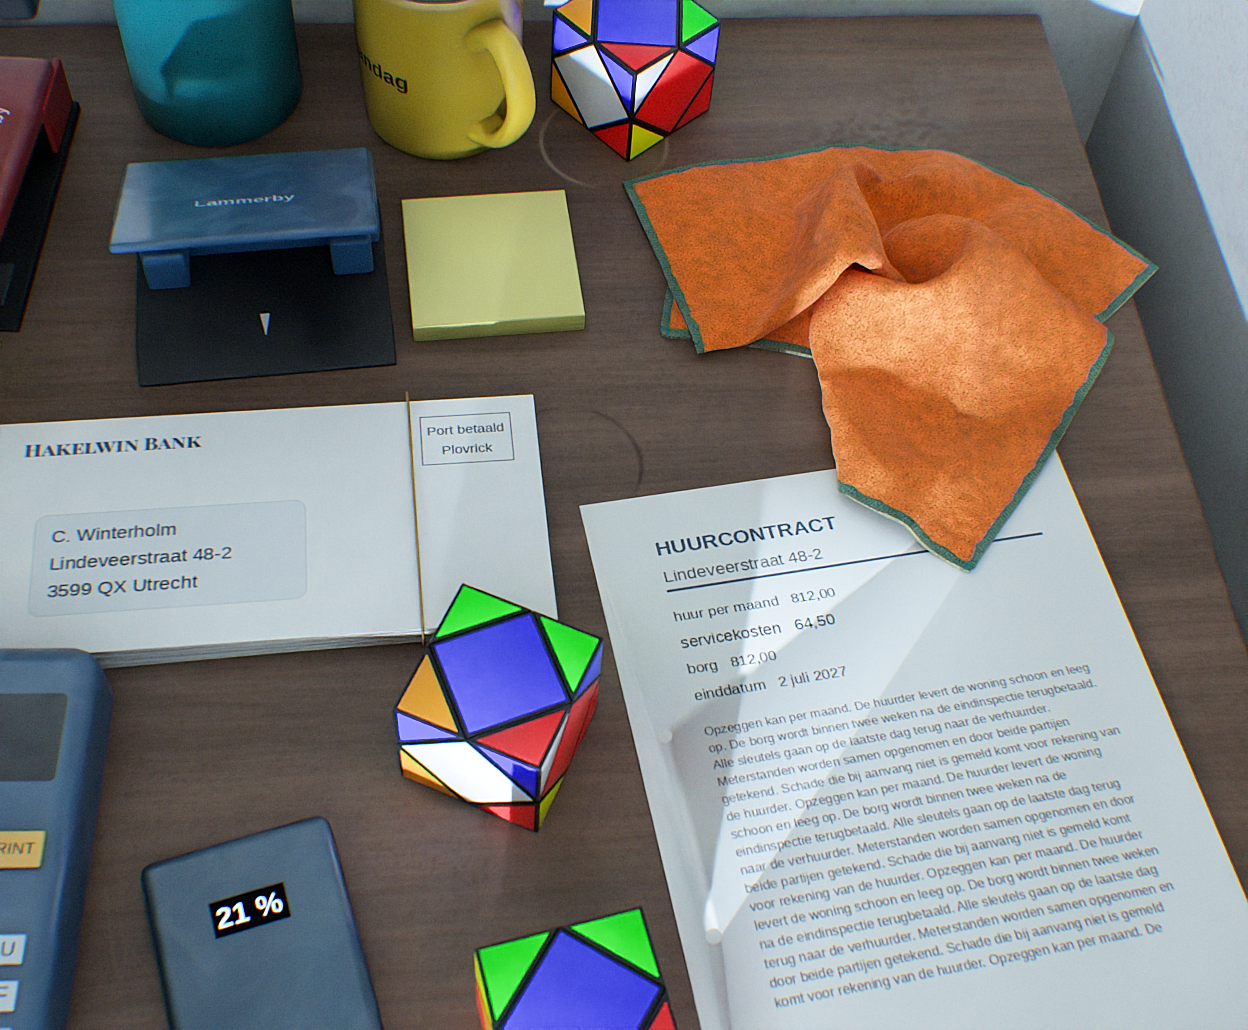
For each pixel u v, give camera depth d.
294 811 0.613
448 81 0.749
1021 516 0.702
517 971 0.528
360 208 0.670
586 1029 0.519
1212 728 0.653
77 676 0.592
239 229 0.654
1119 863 0.619
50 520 0.661
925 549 0.690
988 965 0.595
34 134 0.741
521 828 0.614
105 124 0.796
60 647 0.631
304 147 0.795
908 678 0.656
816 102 0.832
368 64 0.761
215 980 0.561
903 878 0.611
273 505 0.671
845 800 0.626
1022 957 0.597
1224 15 0.800
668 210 0.777
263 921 0.573
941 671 0.659
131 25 0.740
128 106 0.803
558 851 0.610
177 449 0.683
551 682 0.584
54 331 0.727
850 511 0.698
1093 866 0.618
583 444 0.710
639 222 0.781
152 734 0.626
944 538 0.690
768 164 0.803
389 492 0.677
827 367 0.726
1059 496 0.708
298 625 0.642
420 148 0.786
